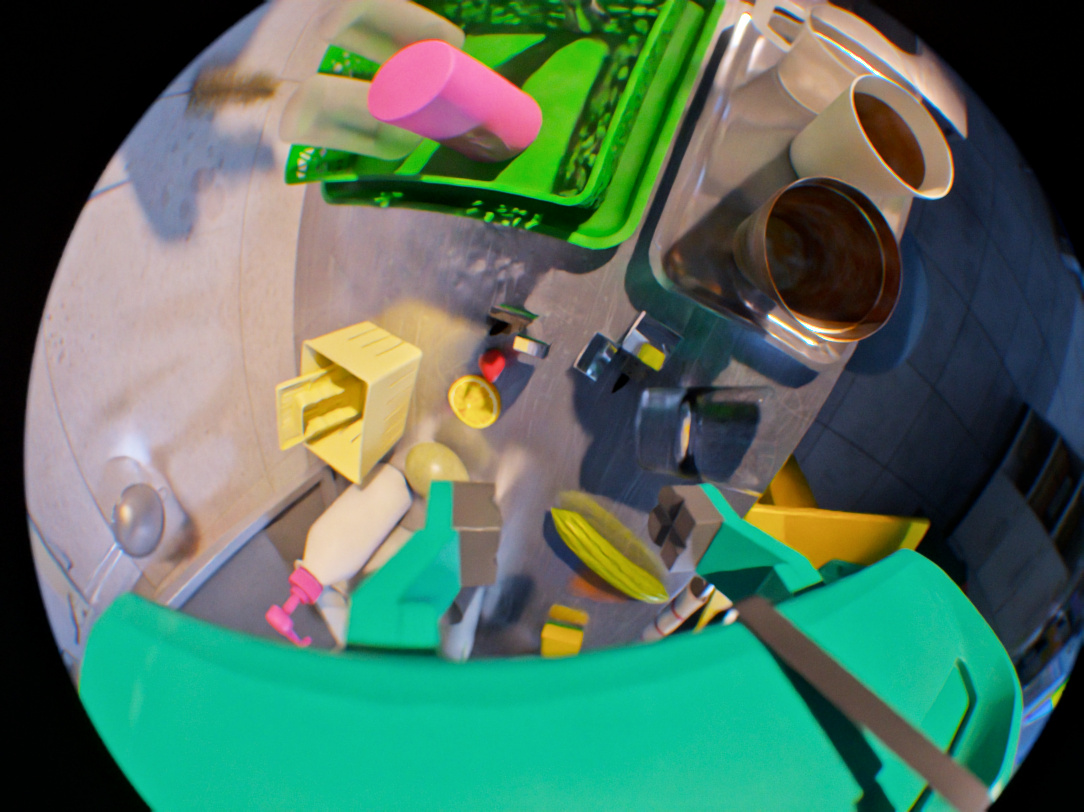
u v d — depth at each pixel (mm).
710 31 96
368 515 363
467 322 303
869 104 62
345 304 317
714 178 190
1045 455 475
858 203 97
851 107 58
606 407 318
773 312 234
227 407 294
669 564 88
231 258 209
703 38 103
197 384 232
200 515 276
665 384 294
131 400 134
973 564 753
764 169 173
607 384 307
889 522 340
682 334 268
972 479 878
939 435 876
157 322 142
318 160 181
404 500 422
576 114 179
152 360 152
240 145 122
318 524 322
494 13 112
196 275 171
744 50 104
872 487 1096
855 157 85
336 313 325
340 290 308
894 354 429
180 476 232
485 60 151
